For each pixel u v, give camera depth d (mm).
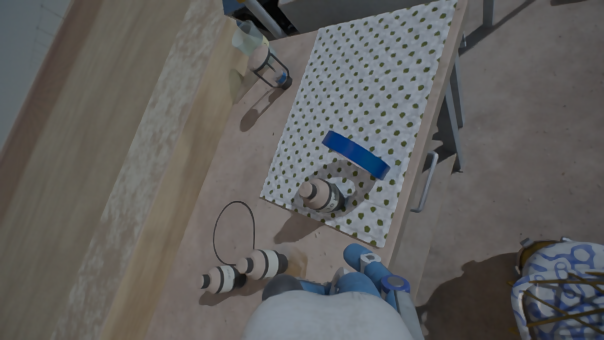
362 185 430
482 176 1071
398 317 89
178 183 693
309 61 608
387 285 151
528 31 1120
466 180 1103
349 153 332
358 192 431
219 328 544
